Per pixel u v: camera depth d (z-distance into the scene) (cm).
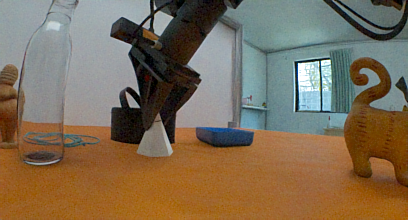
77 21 44.2
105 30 52.7
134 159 19.3
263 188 13.0
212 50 90.0
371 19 135.4
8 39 24.3
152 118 22.1
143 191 11.1
